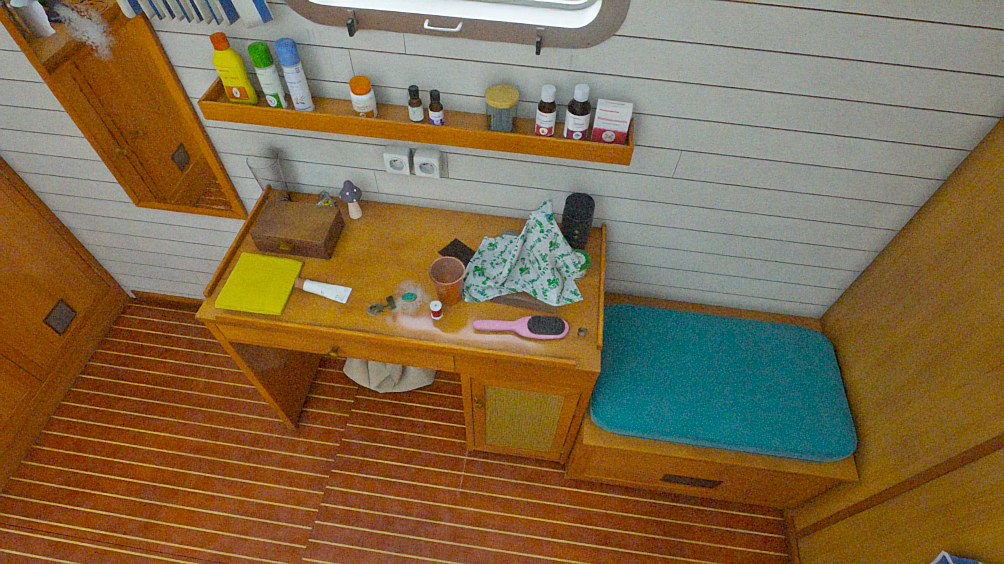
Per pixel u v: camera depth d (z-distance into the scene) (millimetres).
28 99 1415
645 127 1231
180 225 1777
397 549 1686
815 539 1574
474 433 1693
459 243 1456
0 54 1307
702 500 1802
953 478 1101
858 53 1029
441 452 1876
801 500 1640
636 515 1768
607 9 1008
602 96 1182
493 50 1130
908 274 1320
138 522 1708
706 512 1779
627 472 1656
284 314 1308
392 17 1078
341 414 1950
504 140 1177
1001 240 1057
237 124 1390
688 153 1272
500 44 1117
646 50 1085
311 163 1467
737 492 1670
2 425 1728
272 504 1755
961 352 1124
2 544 1654
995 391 1028
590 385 1320
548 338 1275
